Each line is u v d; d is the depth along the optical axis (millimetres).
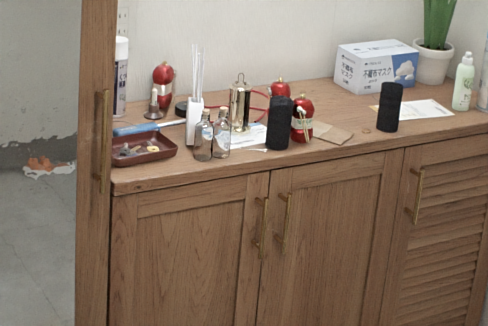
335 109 2559
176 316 2322
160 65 2434
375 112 2566
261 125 2426
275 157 2280
